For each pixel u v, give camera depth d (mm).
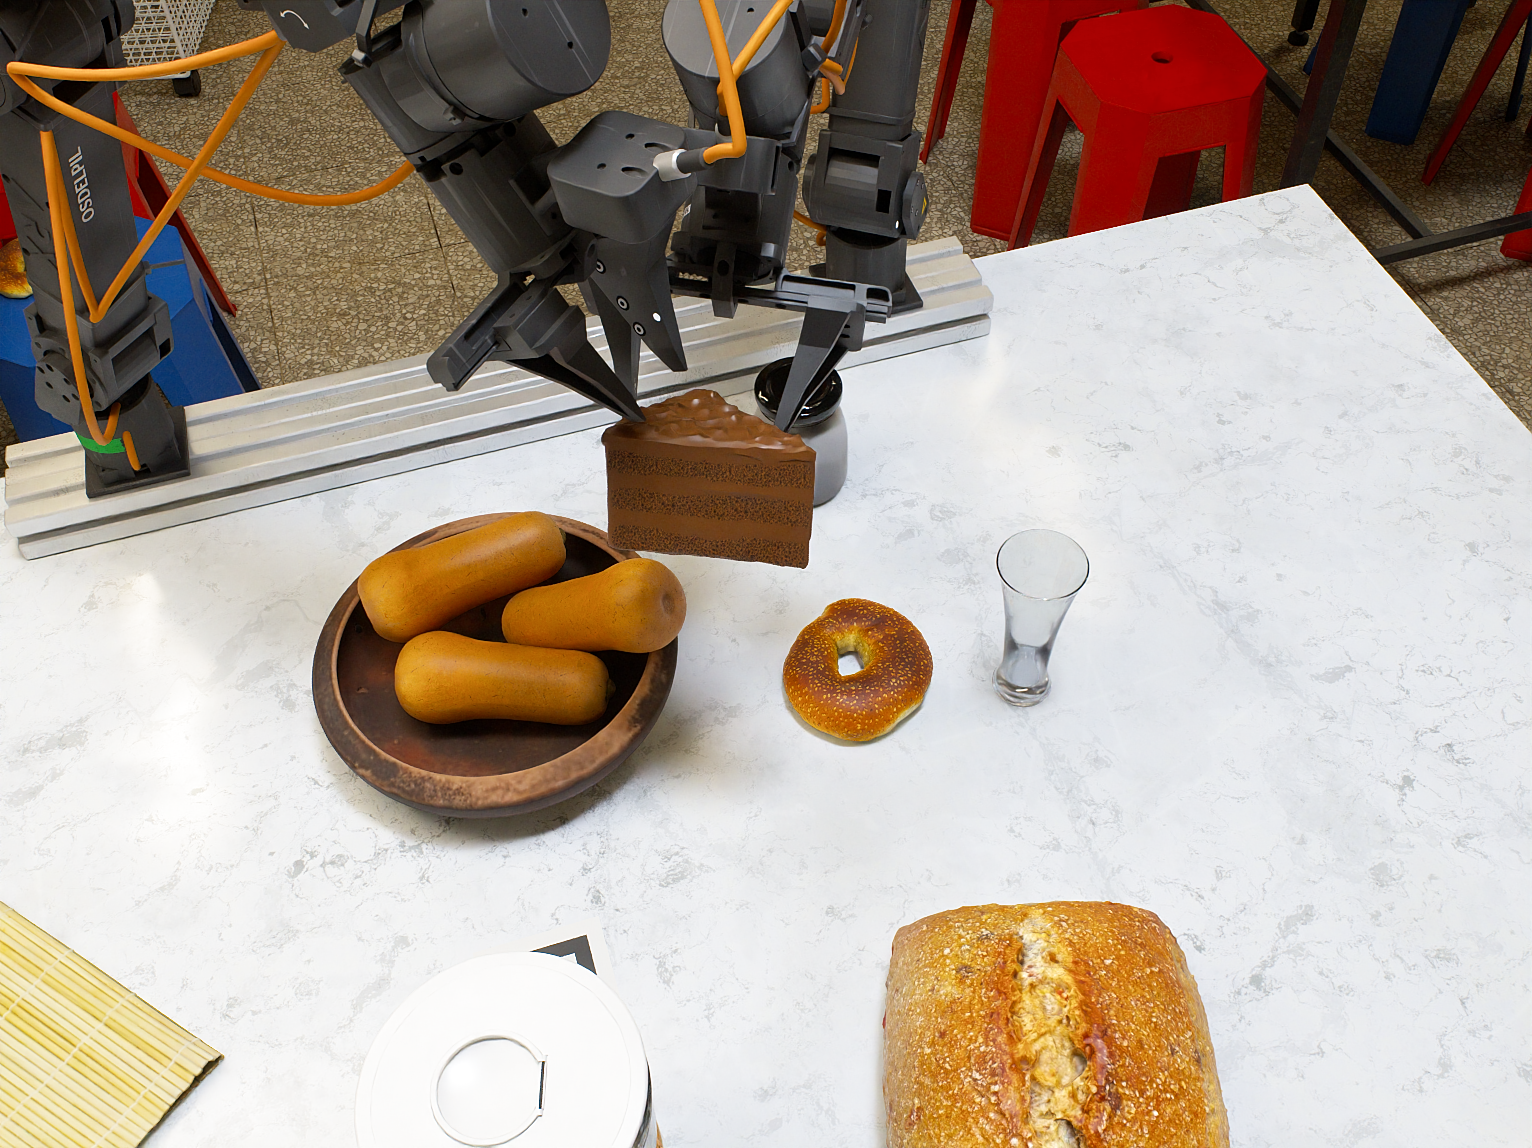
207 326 1932
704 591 1034
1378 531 1053
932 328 1174
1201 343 1180
